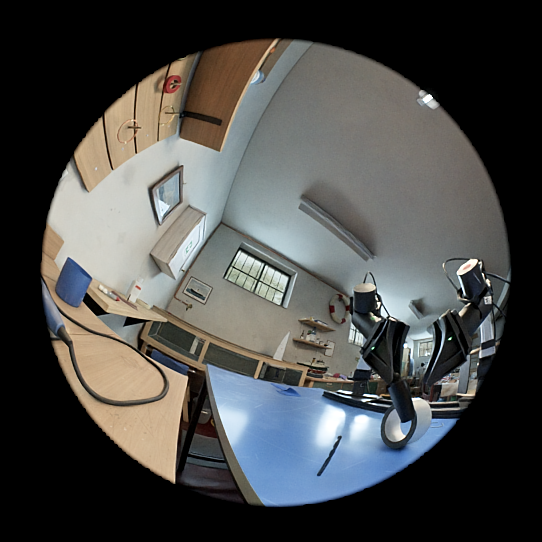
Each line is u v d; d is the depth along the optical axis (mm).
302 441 155
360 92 406
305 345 2120
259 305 2025
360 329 310
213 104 252
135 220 438
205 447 493
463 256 963
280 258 2436
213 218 1695
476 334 1560
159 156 350
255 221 1985
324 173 1157
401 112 383
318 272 2544
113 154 148
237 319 1831
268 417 246
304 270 2533
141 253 600
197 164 651
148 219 532
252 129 900
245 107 548
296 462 91
